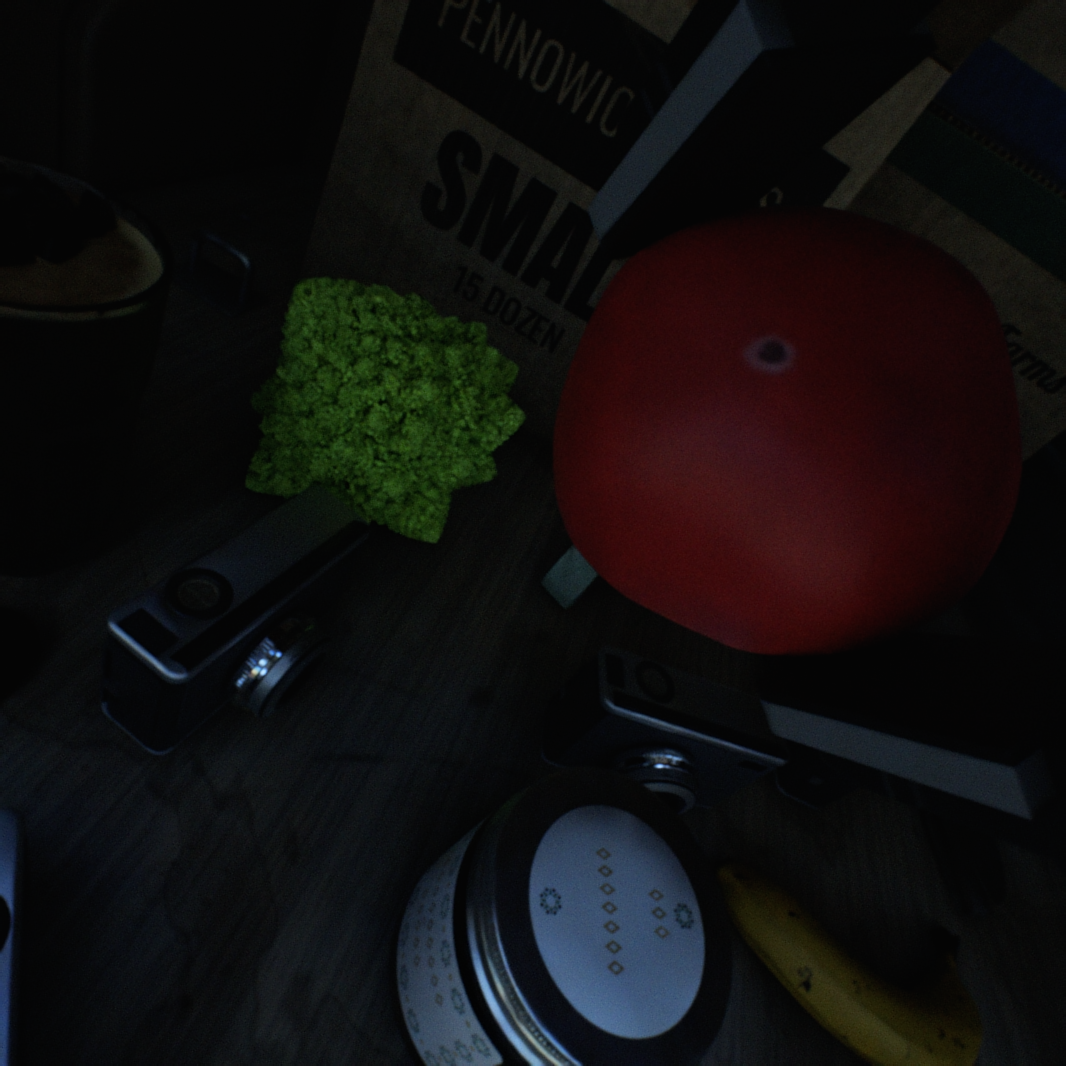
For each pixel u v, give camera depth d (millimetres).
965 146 499
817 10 53
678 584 78
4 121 468
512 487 476
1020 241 521
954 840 412
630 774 303
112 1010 197
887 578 66
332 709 297
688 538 72
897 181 524
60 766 233
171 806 241
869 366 64
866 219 74
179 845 234
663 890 210
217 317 451
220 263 498
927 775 64
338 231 482
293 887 242
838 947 293
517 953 177
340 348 300
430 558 390
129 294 215
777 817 376
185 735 256
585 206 424
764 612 73
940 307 68
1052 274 528
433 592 373
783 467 64
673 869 217
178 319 431
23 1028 175
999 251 529
